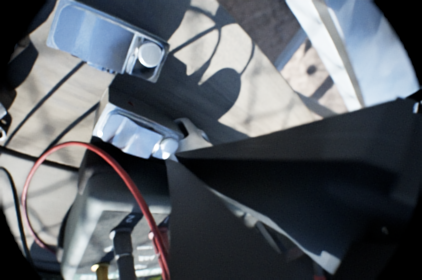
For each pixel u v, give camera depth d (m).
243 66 0.155
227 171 0.061
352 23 0.130
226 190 0.073
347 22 0.127
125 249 0.113
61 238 0.153
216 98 0.162
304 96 0.574
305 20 0.152
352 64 0.160
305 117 0.233
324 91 1.224
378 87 0.205
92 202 0.106
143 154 0.119
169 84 0.138
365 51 0.156
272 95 0.188
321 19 0.132
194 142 0.134
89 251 0.127
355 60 0.157
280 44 0.871
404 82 0.237
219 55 0.141
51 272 0.210
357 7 0.122
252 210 0.070
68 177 0.146
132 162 0.147
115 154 0.136
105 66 0.081
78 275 0.140
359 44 0.147
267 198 0.057
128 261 0.108
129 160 0.147
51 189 0.145
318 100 1.252
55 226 0.169
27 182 0.129
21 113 0.105
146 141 0.115
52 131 0.121
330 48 0.166
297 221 0.054
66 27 0.069
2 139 0.100
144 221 0.131
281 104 0.201
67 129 0.125
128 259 0.109
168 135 0.125
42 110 0.110
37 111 0.109
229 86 0.161
